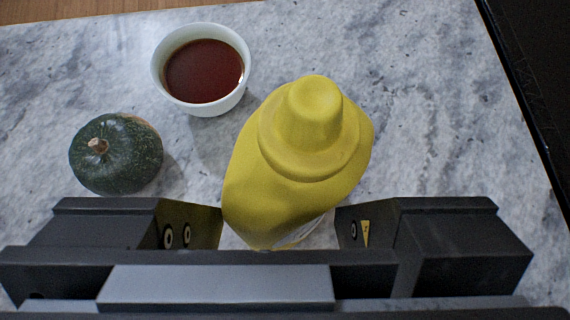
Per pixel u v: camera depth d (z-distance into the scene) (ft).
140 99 1.017
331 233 0.904
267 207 0.441
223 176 0.946
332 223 0.913
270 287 0.179
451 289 0.233
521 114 1.055
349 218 0.443
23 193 0.905
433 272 0.224
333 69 1.082
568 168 0.964
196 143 0.976
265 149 0.381
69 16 4.751
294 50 1.101
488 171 0.984
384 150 0.993
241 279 0.184
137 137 0.814
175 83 0.888
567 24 1.169
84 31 1.094
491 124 1.038
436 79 1.086
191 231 0.355
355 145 0.386
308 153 0.374
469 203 0.260
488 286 0.233
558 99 1.058
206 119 1.003
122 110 1.002
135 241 0.225
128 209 0.248
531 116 1.036
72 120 0.985
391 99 1.053
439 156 0.993
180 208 0.316
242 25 1.127
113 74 1.043
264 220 0.450
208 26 0.902
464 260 0.219
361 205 0.378
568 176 0.955
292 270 0.190
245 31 1.119
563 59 1.114
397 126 1.021
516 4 1.189
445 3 1.199
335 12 1.162
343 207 0.484
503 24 1.139
